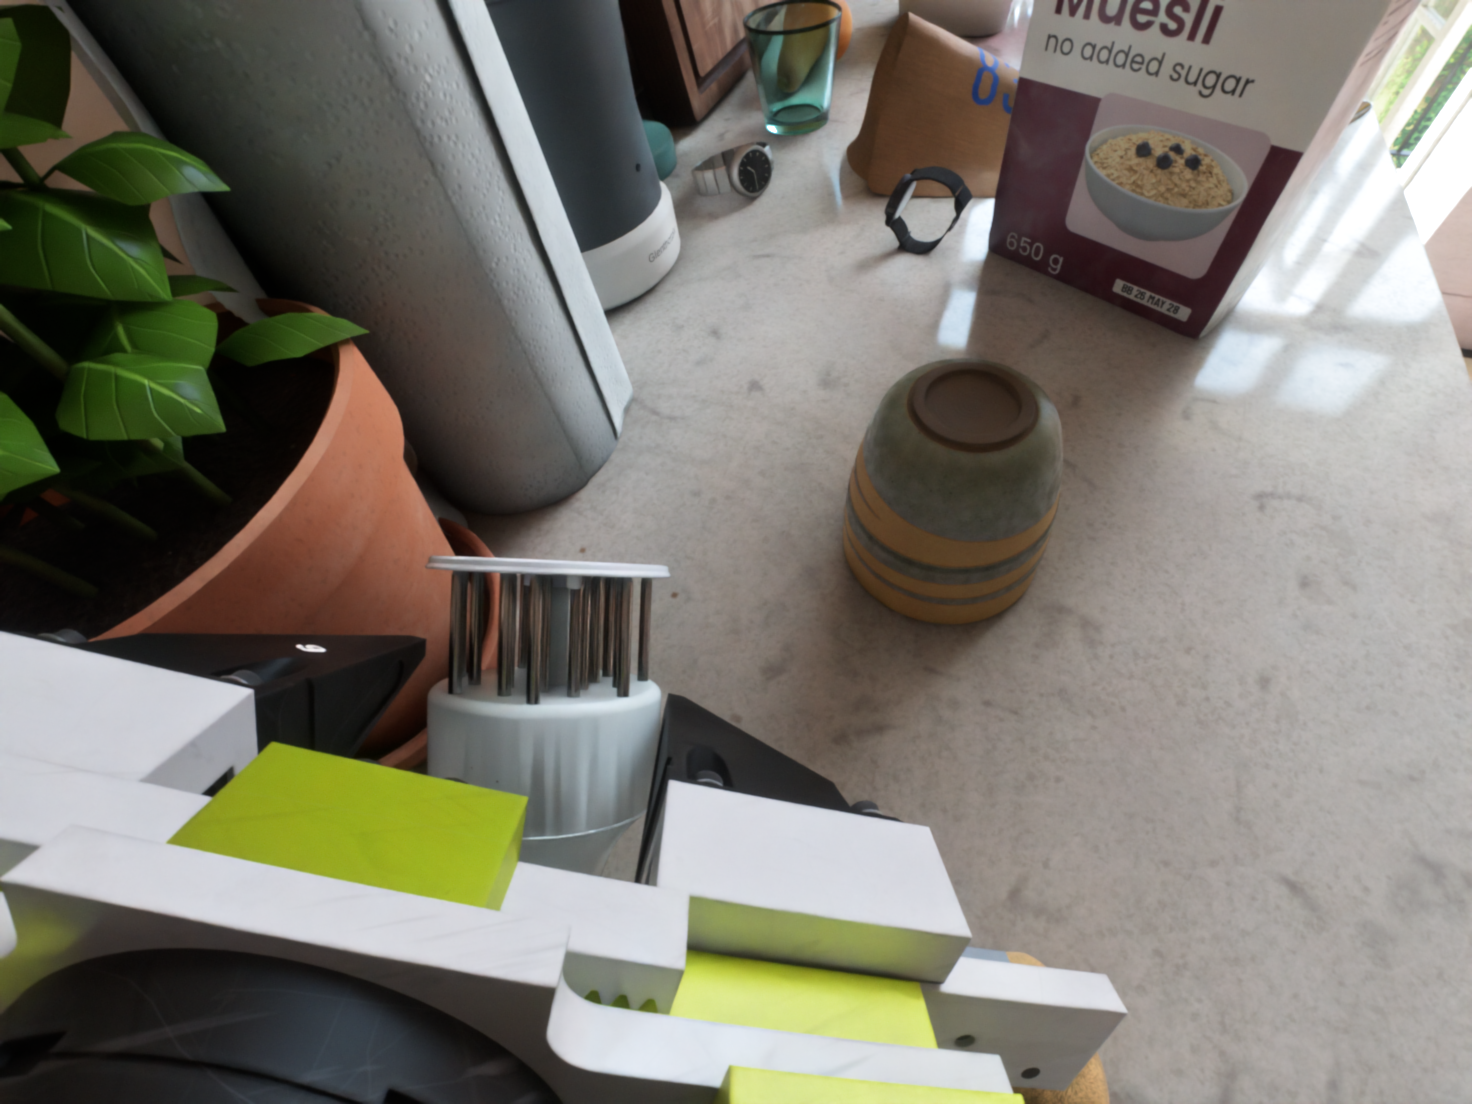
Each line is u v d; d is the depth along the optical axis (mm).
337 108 170
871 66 594
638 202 374
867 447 233
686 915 70
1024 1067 88
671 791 89
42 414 142
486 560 126
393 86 173
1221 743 223
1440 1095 163
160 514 174
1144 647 247
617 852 229
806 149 510
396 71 174
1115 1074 176
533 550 311
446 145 195
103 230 130
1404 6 217
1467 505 262
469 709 128
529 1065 53
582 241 368
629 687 143
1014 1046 86
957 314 371
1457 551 251
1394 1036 172
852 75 587
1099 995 86
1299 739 220
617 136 343
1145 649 246
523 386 267
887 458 219
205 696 80
